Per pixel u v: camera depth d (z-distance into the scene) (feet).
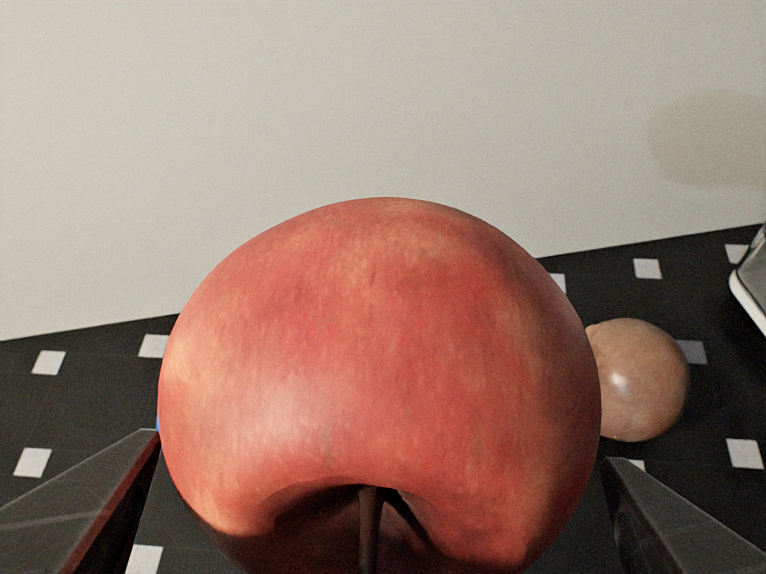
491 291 0.294
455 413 0.266
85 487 0.305
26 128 1.125
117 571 0.308
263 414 0.274
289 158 1.276
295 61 1.107
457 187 1.420
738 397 1.431
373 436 0.263
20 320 1.535
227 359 0.290
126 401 1.475
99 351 1.557
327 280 0.290
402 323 0.275
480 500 0.274
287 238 0.324
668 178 1.514
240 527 0.294
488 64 1.177
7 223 1.289
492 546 0.293
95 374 1.520
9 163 1.177
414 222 0.317
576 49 1.183
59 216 1.297
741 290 1.485
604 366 1.245
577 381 0.306
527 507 0.282
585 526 1.278
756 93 1.345
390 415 0.263
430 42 1.121
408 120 1.249
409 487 0.275
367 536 0.298
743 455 1.353
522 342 0.288
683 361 1.247
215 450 0.284
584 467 0.308
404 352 0.270
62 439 1.425
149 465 0.341
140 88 1.099
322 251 0.303
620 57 1.214
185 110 1.149
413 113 1.238
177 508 1.327
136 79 1.085
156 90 1.107
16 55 1.018
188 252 1.444
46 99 1.087
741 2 1.162
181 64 1.077
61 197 1.259
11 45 1.004
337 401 0.266
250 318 0.294
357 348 0.271
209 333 0.304
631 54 1.213
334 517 0.330
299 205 1.384
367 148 1.289
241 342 0.290
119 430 1.433
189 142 1.205
